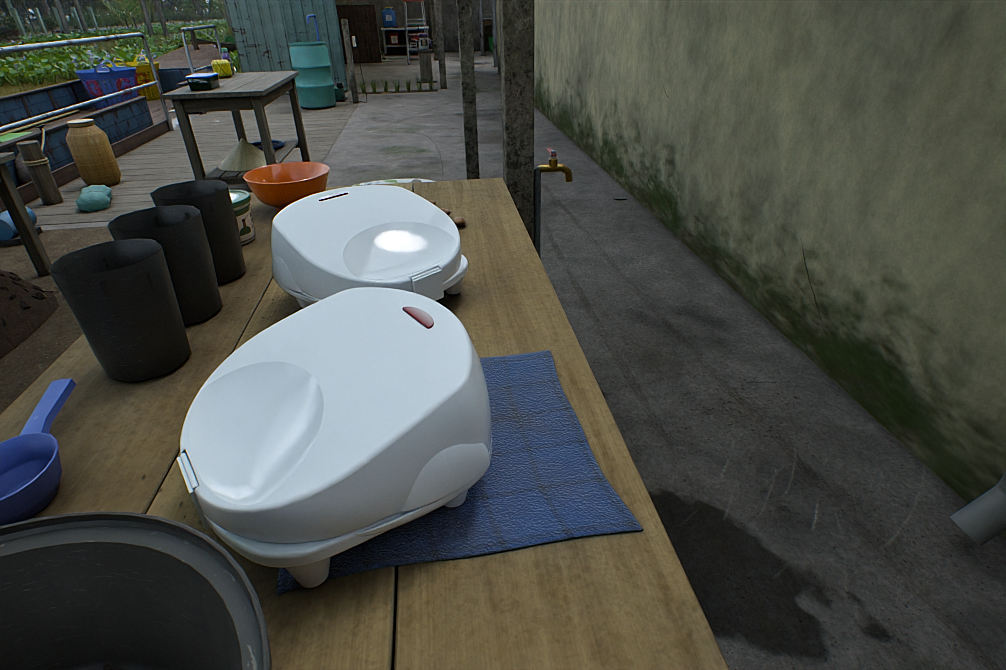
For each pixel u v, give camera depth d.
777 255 2.254
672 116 3.124
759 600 1.274
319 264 0.686
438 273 0.733
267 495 0.379
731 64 2.474
